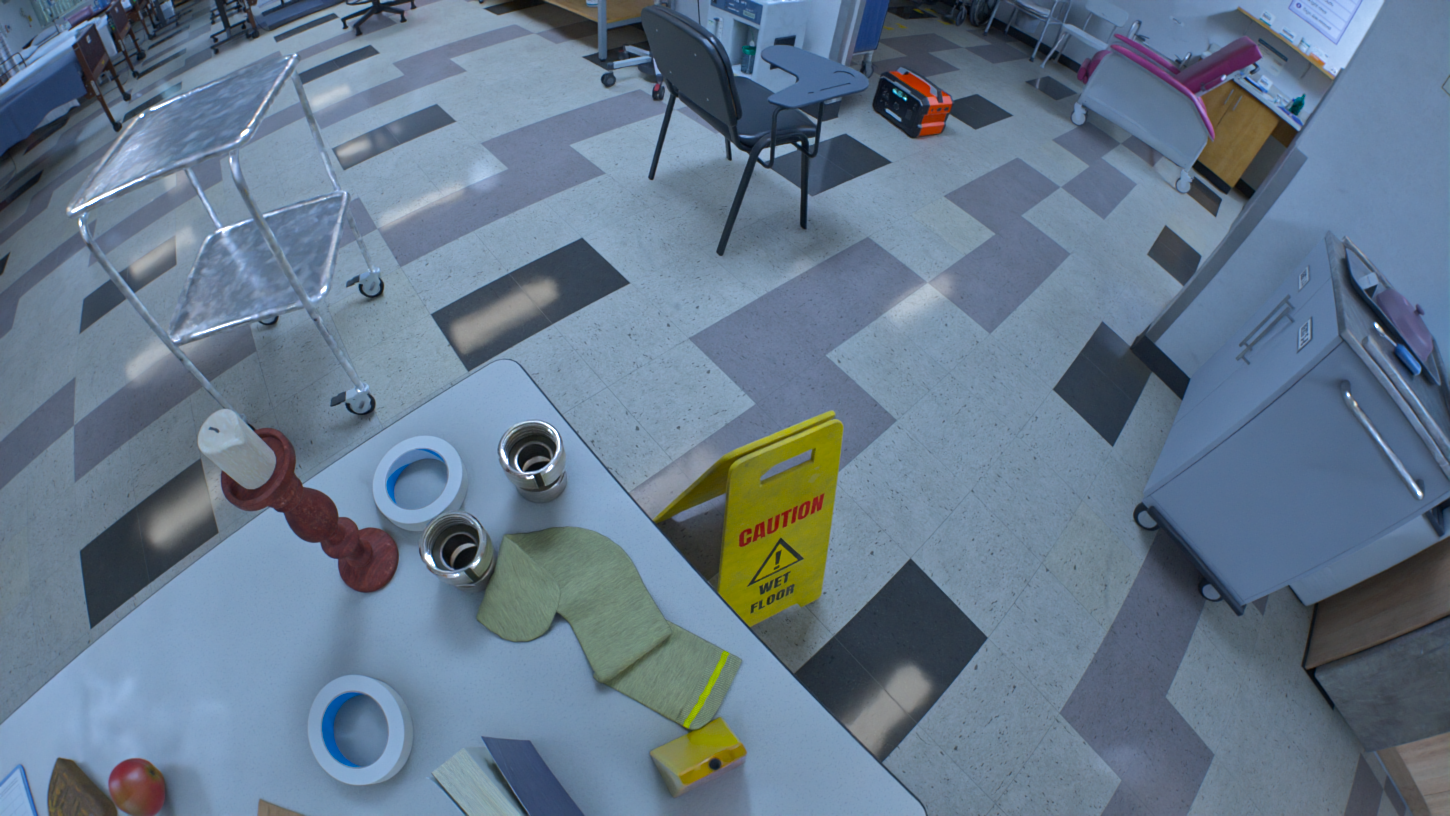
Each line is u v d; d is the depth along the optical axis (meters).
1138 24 3.283
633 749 0.478
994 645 1.264
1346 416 0.753
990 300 1.962
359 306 1.699
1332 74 2.059
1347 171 0.898
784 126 1.685
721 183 2.189
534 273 1.826
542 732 0.478
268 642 0.480
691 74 1.521
